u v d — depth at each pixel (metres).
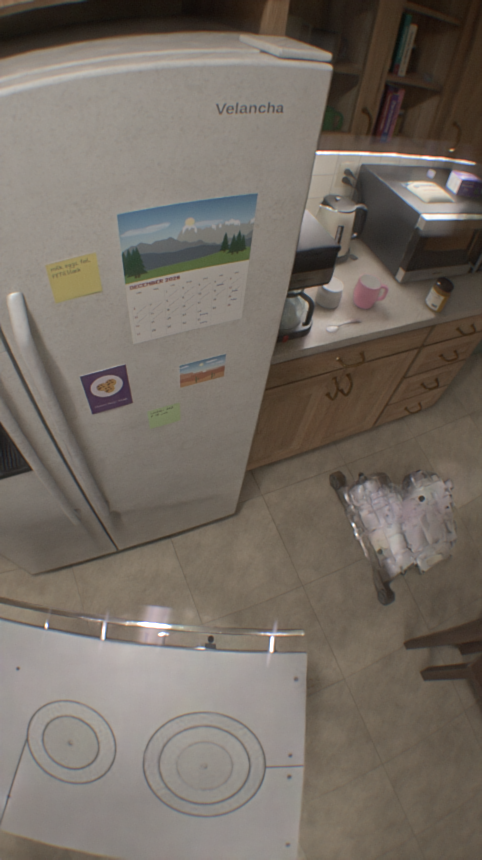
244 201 0.593
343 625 1.662
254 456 1.816
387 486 1.749
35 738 0.697
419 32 0.921
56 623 1.580
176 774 0.690
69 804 0.618
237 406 1.083
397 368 1.642
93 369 0.777
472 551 1.859
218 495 1.556
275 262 0.724
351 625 1.662
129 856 0.558
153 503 1.400
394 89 1.007
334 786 1.262
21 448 0.780
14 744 0.679
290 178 0.583
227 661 0.843
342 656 1.587
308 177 0.591
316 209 1.618
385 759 1.323
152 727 0.747
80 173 0.464
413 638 1.587
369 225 1.495
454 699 1.460
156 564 1.766
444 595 1.738
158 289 0.680
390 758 1.324
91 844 0.565
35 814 0.587
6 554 1.332
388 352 1.497
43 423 0.857
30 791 0.620
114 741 0.720
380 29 0.739
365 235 1.540
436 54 0.918
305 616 1.680
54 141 0.414
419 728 1.395
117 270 0.617
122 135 0.443
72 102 0.382
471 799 1.164
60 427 0.776
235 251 0.671
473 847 1.003
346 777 1.284
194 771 0.697
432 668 1.479
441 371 1.842
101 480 1.139
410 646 1.560
